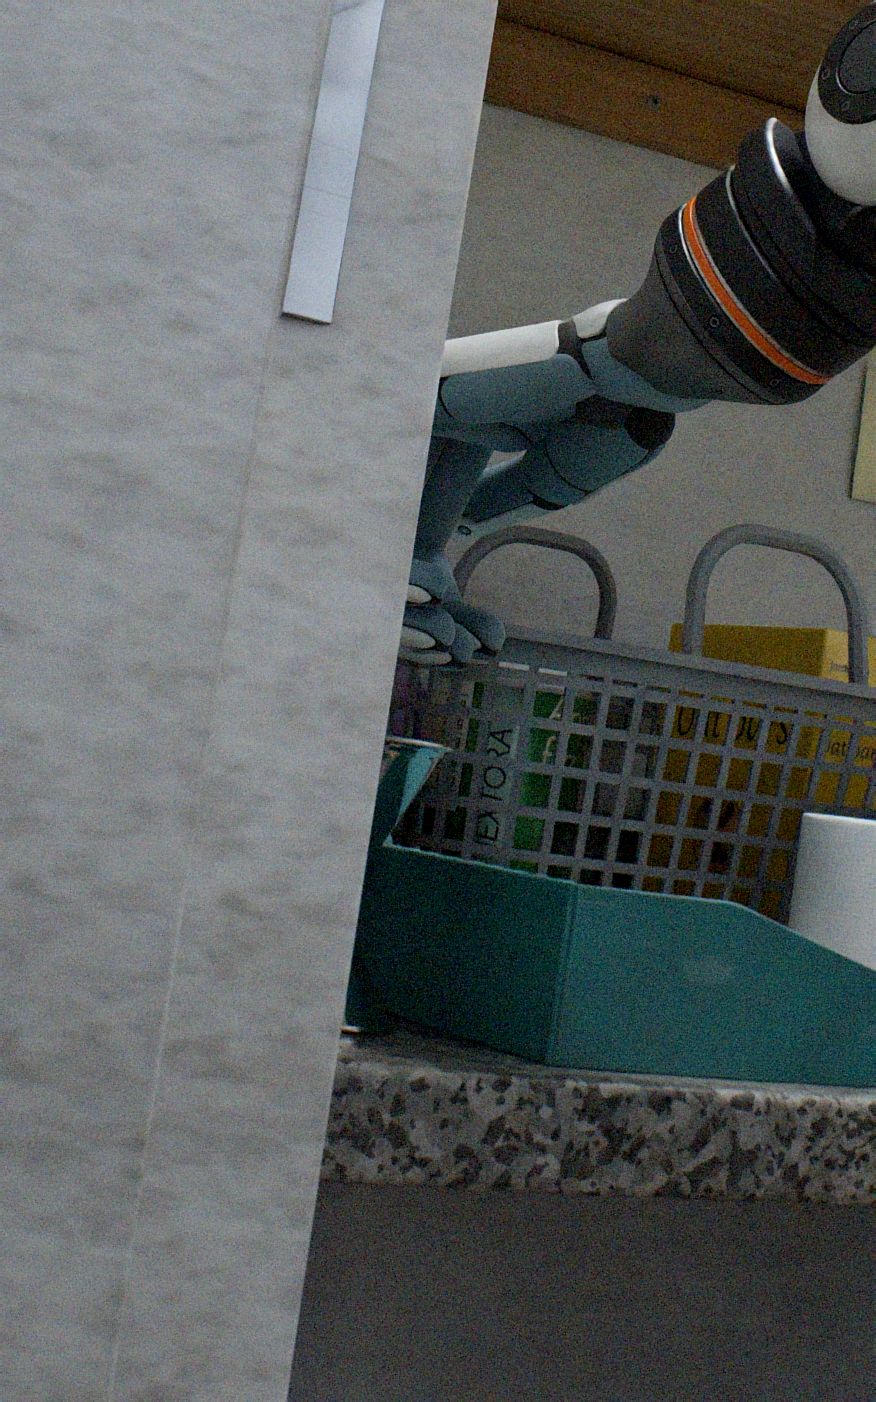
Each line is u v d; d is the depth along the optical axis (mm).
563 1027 666
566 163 1307
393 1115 614
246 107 425
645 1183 648
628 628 1296
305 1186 431
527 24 1279
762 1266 1294
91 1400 385
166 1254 417
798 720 1060
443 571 775
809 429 1366
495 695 1026
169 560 409
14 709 393
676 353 689
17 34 406
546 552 1276
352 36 458
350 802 444
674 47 1282
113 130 412
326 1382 1164
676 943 687
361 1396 1172
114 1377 409
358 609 449
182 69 420
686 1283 1270
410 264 462
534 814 995
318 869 440
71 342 405
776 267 675
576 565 1284
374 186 460
